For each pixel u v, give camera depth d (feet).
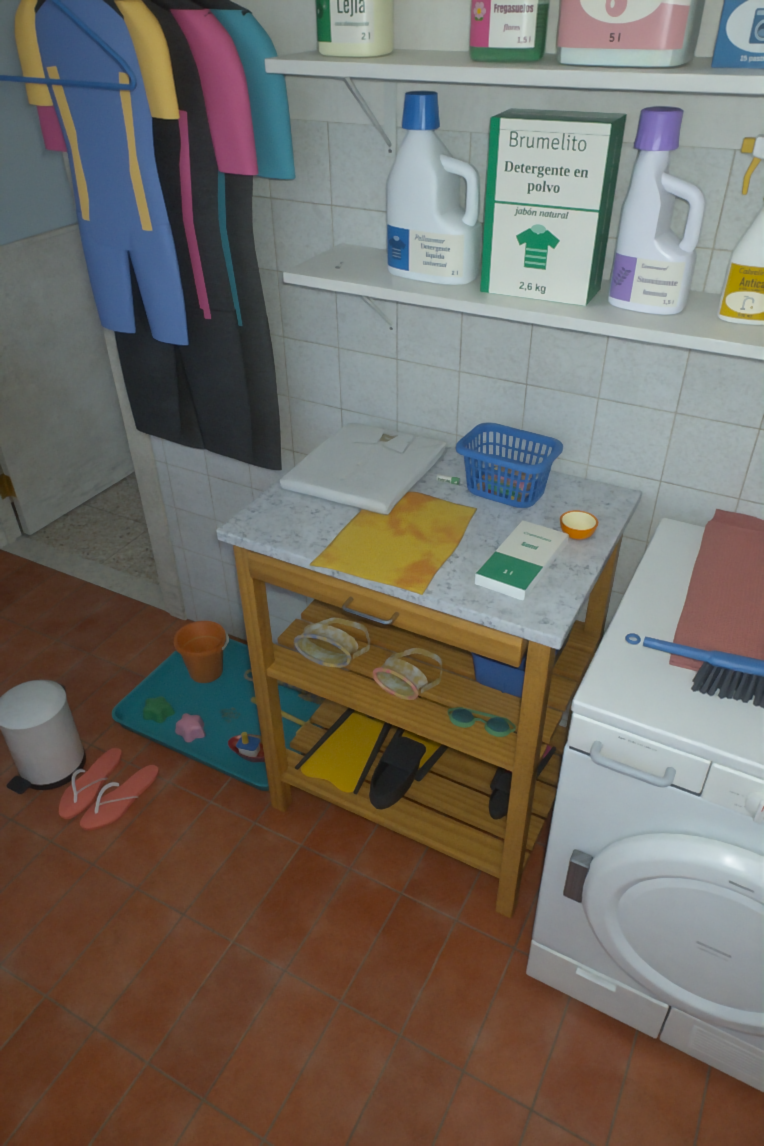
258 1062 5.380
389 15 4.383
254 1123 5.105
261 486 7.305
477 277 4.976
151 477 7.904
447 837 6.176
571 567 4.862
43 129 5.360
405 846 6.650
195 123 4.802
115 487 11.273
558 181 4.250
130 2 4.289
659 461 5.373
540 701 4.766
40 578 9.630
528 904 6.232
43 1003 5.710
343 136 5.222
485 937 6.029
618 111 4.422
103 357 10.489
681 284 4.285
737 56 3.685
